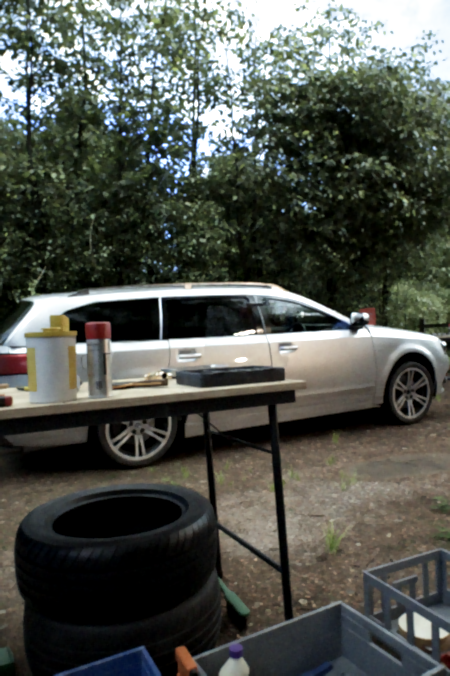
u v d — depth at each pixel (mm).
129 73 8397
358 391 4782
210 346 4083
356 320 4754
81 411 1267
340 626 1489
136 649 1225
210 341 4112
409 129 8645
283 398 1544
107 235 8173
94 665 1174
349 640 1461
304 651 1423
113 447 3711
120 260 8487
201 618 1468
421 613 1415
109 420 1299
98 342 1329
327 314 4761
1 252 7434
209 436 2014
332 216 9394
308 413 4564
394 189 9251
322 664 1434
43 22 7840
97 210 7892
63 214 7553
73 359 1301
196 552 1458
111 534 1912
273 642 1373
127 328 4287
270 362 4313
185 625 1417
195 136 8773
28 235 8163
